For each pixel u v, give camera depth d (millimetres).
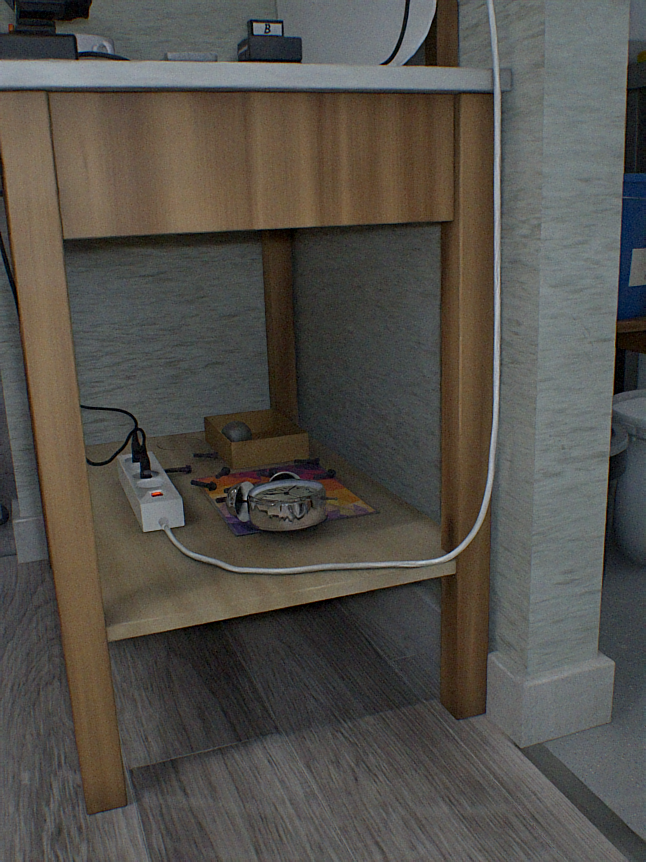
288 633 1284
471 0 915
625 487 1461
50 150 737
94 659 861
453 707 1049
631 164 1790
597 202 866
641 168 1788
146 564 1014
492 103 871
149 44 1462
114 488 1302
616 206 875
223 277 1603
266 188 822
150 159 779
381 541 1057
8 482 2076
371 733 1030
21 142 727
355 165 848
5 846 859
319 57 1253
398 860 824
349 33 1144
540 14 805
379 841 851
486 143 879
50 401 787
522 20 833
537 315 876
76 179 761
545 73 812
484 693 1050
